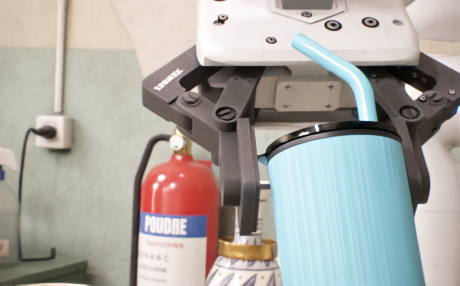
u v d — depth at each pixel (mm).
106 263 1965
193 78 453
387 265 355
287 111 458
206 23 443
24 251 2032
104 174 1962
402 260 360
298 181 371
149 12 1917
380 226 360
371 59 431
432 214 975
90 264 1978
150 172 1776
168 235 1731
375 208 362
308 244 362
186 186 1731
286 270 372
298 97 449
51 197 2006
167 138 1799
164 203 1732
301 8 451
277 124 455
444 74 456
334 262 356
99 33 1964
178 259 1731
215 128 418
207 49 431
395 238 361
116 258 1956
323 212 362
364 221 359
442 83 451
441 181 974
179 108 429
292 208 371
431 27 967
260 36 434
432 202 975
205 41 434
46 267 1828
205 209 1746
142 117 1929
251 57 427
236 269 1034
